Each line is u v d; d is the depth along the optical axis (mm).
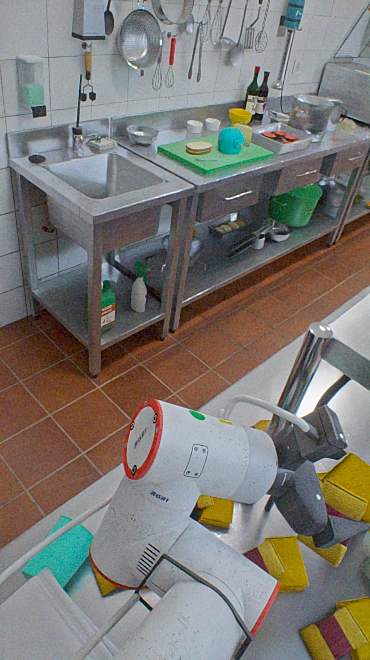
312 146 2450
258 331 2533
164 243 2529
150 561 421
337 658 640
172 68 2157
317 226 3193
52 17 1632
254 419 993
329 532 467
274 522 815
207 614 359
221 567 412
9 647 545
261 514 824
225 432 443
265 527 806
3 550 716
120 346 2299
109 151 1998
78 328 2065
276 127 2485
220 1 2071
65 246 2303
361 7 2964
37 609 582
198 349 2357
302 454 440
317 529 467
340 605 696
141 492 426
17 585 679
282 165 2214
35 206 2045
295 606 708
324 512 468
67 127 1914
